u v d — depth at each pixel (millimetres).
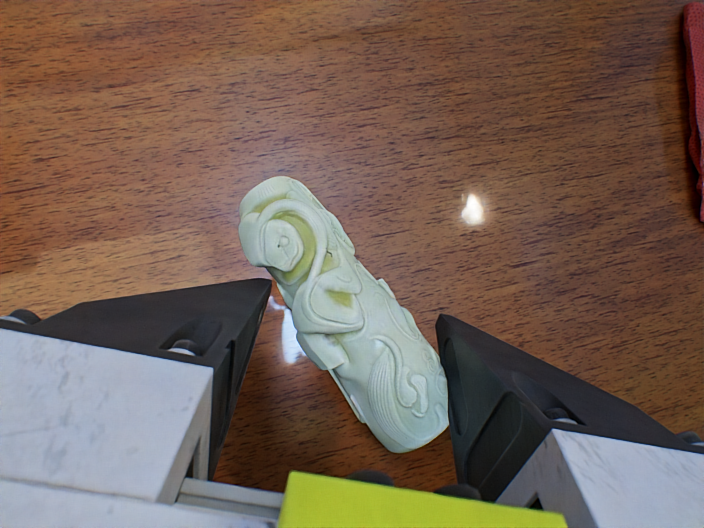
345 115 208
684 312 208
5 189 182
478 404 90
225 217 191
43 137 188
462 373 102
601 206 214
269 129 202
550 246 207
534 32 231
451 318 125
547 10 235
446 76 219
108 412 50
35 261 178
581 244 209
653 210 217
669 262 212
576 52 231
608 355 199
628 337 202
